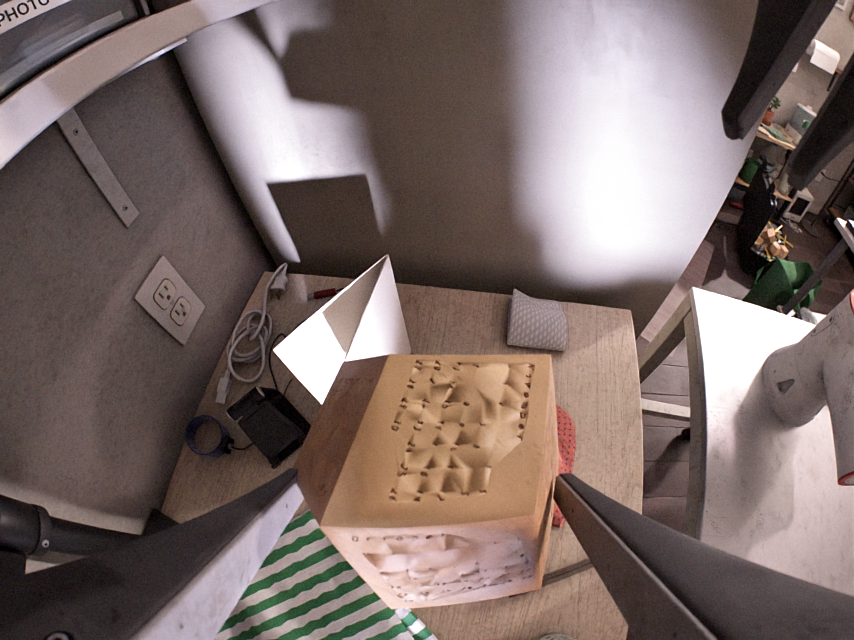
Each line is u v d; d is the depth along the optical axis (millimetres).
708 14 160
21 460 174
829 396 252
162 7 120
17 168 159
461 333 470
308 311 516
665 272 424
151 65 273
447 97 311
